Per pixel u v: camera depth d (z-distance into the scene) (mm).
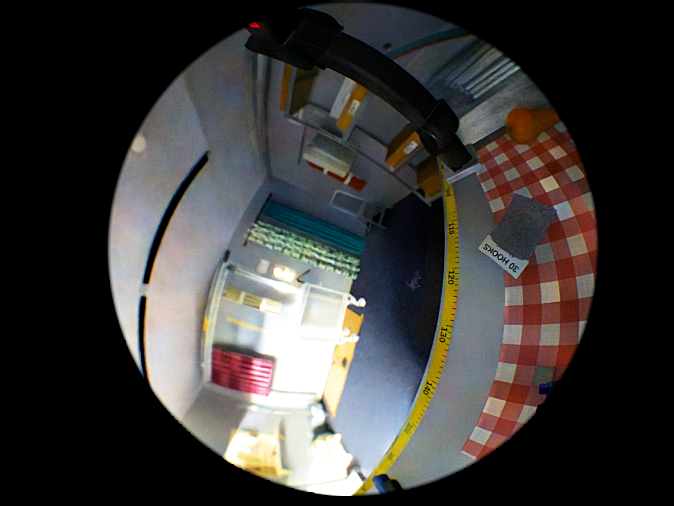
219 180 979
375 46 363
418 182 1201
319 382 1865
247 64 324
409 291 1264
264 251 1929
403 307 1250
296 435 889
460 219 215
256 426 765
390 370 1017
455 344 146
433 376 146
